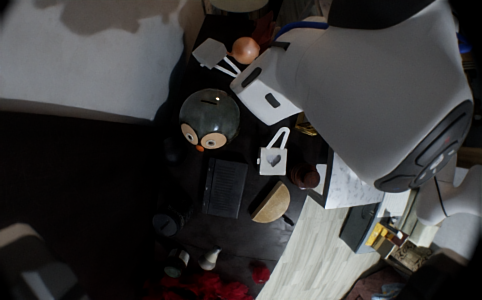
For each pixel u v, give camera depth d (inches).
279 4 22.83
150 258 21.46
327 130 3.04
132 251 15.39
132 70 11.48
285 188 15.75
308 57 3.30
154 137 17.75
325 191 20.41
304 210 42.61
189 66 16.32
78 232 7.01
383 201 29.58
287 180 16.85
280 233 17.34
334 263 43.89
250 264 17.83
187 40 19.90
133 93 12.84
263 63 5.87
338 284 44.85
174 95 22.46
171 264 14.48
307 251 43.67
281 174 15.24
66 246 5.54
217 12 24.84
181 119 12.59
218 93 12.25
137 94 13.53
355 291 40.68
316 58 2.93
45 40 2.76
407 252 29.08
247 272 17.96
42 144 4.24
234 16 16.19
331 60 2.48
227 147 16.82
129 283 13.94
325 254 43.63
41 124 3.99
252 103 6.77
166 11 12.00
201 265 15.73
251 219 17.31
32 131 3.47
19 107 2.61
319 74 2.84
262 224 17.32
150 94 15.92
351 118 2.14
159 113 19.44
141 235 17.88
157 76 16.07
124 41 8.93
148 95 15.58
